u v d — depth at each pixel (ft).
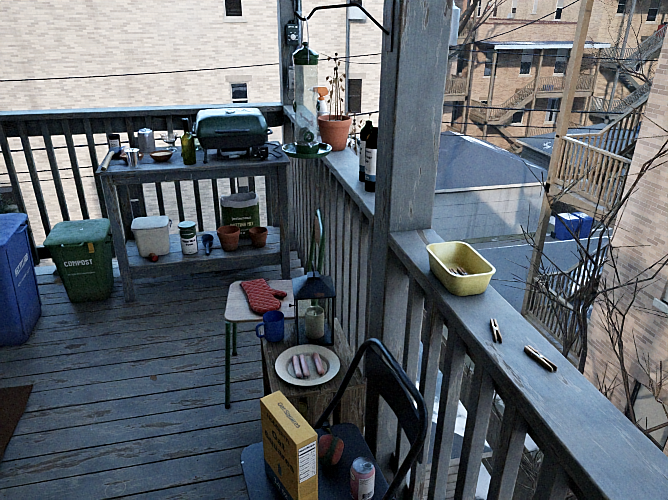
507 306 3.693
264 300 7.423
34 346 8.993
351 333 7.327
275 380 5.758
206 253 10.484
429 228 4.979
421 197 4.814
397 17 4.130
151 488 6.376
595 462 2.434
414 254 4.455
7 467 6.651
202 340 9.189
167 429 7.264
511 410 3.170
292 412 4.285
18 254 8.875
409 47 4.197
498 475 3.411
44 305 10.213
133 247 10.847
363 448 5.072
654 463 2.431
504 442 3.292
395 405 4.713
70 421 7.390
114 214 9.533
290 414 4.264
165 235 10.356
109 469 6.639
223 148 9.644
